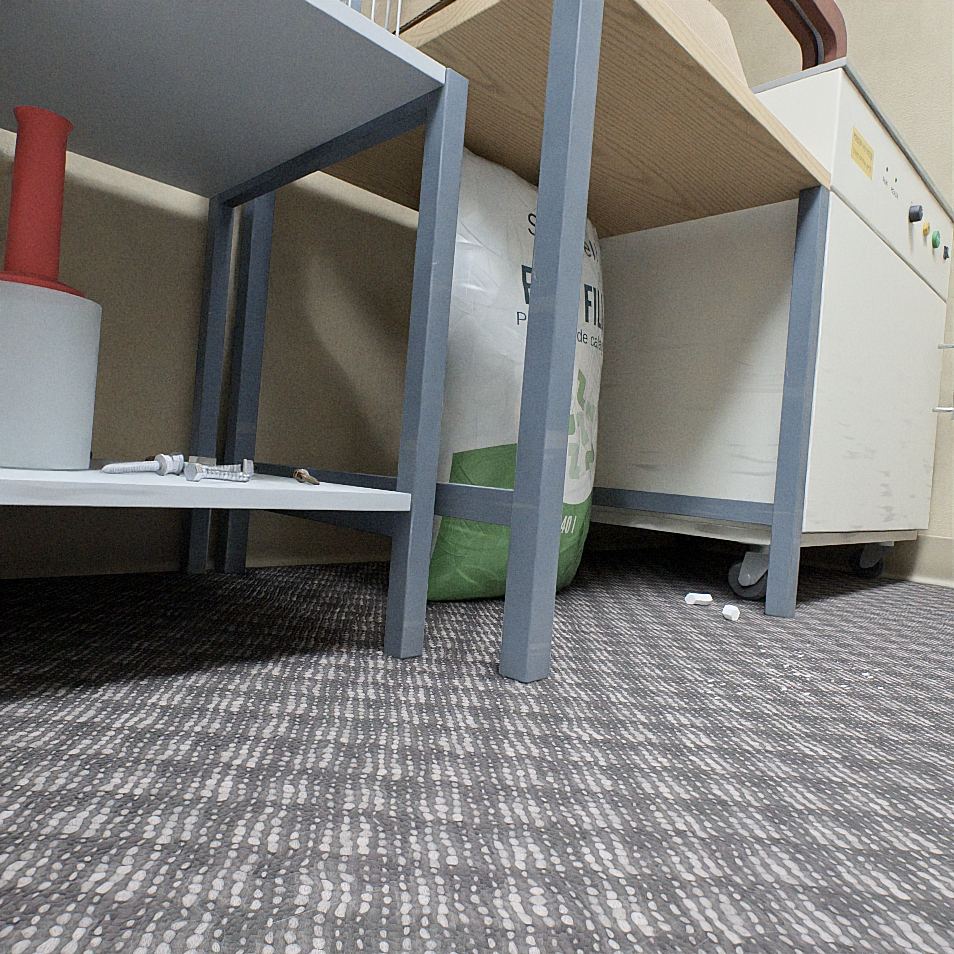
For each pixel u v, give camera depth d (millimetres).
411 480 591
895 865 322
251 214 919
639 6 605
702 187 962
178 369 912
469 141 881
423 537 598
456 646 647
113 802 321
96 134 740
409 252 1170
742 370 1021
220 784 346
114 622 634
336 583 916
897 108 1565
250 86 616
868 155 1042
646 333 1138
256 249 921
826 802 382
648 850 317
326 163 742
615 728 468
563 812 346
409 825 322
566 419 566
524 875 290
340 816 325
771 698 565
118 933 236
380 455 1152
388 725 441
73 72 617
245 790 342
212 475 512
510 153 906
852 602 1116
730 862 313
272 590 836
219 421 955
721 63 711
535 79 730
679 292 1100
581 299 918
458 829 322
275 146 734
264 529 1009
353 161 969
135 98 655
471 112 809
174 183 862
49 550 816
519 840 317
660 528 1100
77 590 751
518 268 854
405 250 1164
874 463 1155
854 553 1475
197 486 460
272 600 781
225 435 962
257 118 675
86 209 825
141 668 512
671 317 1107
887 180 1115
